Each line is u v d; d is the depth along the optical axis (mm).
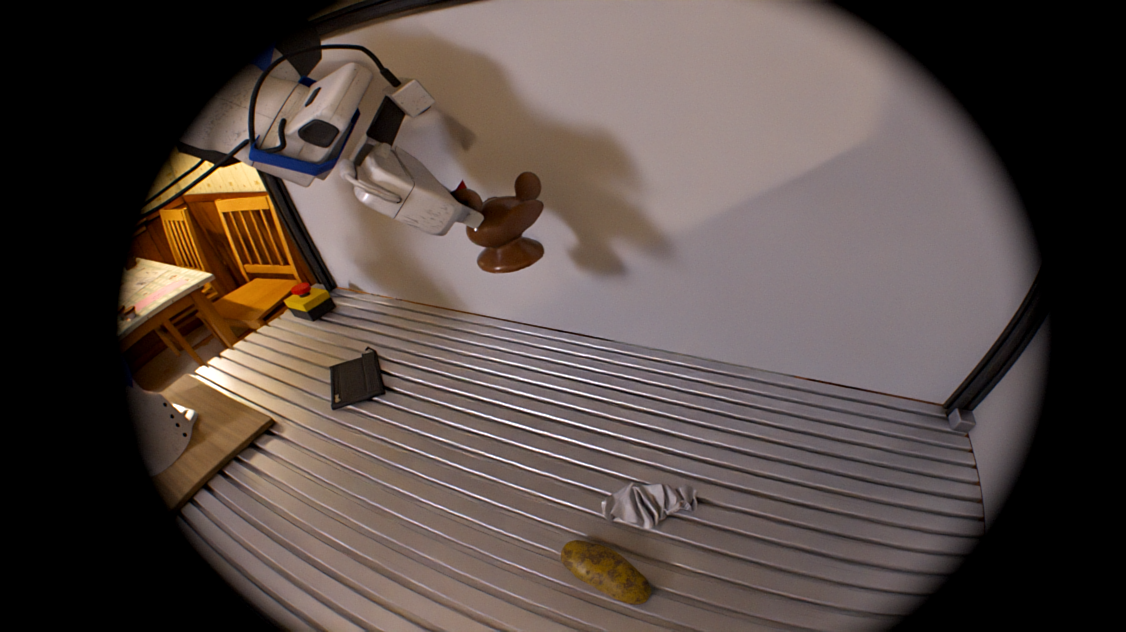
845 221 441
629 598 354
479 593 383
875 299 491
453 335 759
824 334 556
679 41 374
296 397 632
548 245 627
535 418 580
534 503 469
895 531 406
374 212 717
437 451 537
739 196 469
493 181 580
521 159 539
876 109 350
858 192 414
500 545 427
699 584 382
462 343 738
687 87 405
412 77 502
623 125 459
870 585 360
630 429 556
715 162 452
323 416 606
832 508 440
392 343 746
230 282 2536
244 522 442
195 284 1357
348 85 246
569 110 468
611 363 683
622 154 485
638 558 419
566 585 389
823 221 451
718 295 578
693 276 571
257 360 719
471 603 374
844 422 544
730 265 538
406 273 809
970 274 419
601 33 393
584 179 527
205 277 1392
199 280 1374
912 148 361
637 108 439
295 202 782
